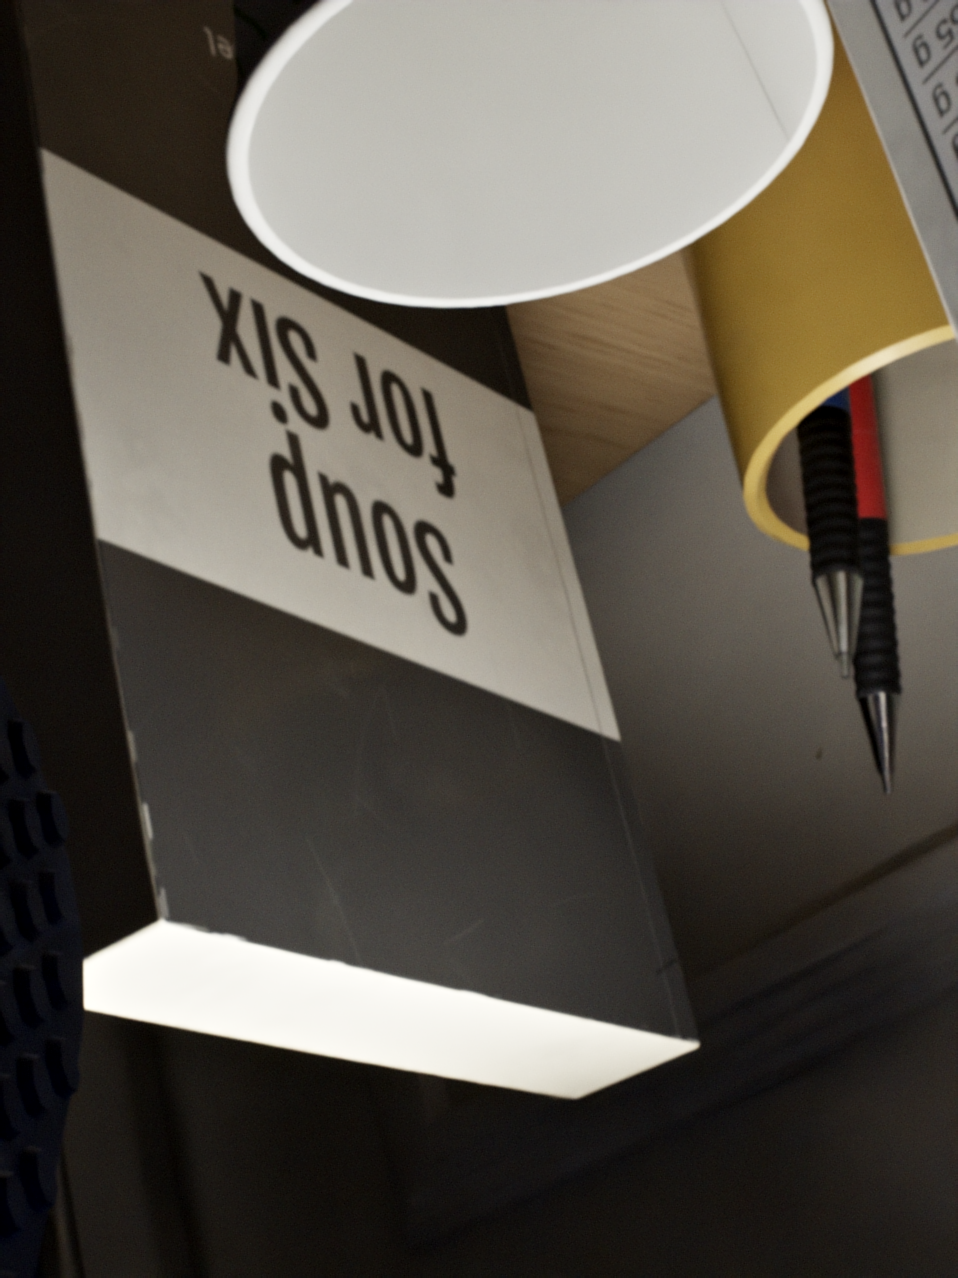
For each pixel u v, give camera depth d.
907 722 0.560
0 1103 0.103
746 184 0.336
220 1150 0.725
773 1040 0.569
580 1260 0.612
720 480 0.615
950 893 0.535
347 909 0.342
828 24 0.308
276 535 0.370
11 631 0.339
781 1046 0.568
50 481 0.342
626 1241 0.602
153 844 0.313
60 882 0.120
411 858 0.361
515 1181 0.625
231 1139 0.722
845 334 0.415
